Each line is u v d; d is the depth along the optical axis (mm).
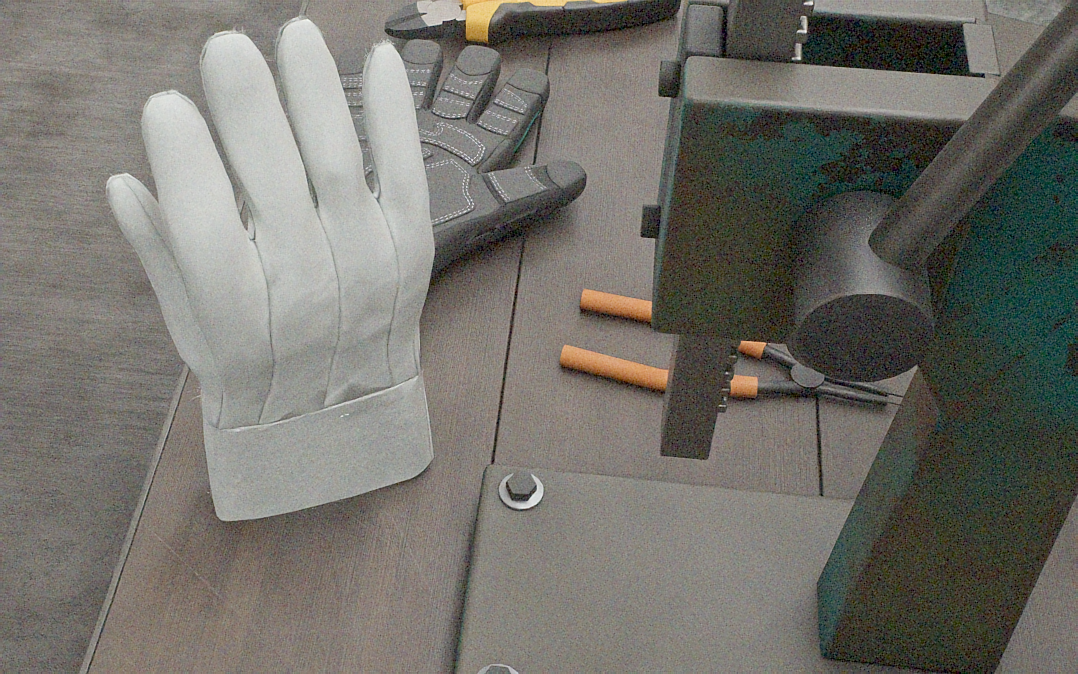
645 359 808
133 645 683
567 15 983
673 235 454
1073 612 711
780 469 761
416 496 742
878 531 589
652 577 680
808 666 653
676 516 703
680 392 545
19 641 1648
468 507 739
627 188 899
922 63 454
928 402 545
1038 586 720
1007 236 458
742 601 673
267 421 675
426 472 752
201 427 767
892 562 594
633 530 697
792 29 421
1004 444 532
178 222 576
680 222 450
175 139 567
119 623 690
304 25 582
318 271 612
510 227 847
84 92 2271
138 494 1781
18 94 2262
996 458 538
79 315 1969
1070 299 475
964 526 571
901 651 642
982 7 447
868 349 420
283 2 2441
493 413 779
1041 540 573
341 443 708
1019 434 527
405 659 682
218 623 691
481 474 752
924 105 415
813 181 433
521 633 658
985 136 377
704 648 656
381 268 629
